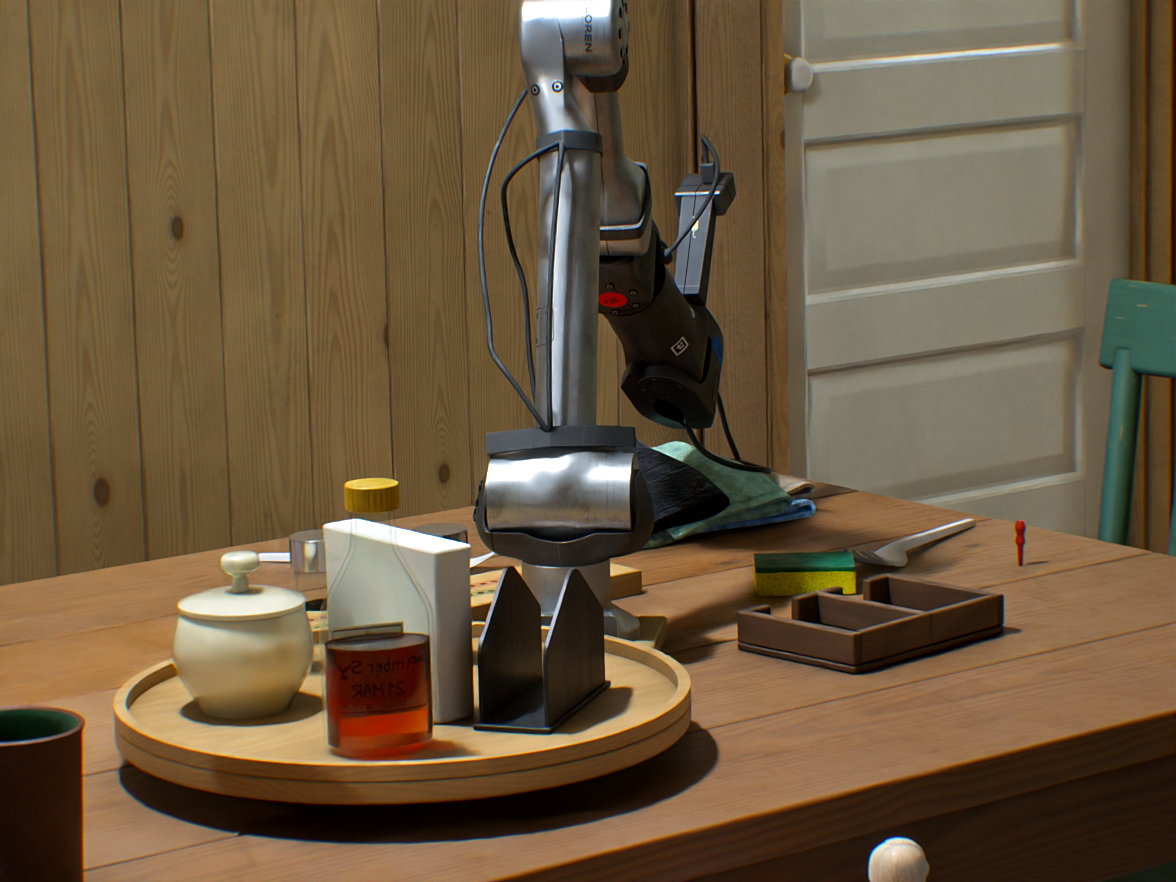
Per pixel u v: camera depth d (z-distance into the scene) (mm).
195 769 2172
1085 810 2438
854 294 5567
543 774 2153
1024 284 5789
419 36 4895
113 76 4609
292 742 2220
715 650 2589
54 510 4639
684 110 5176
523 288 2618
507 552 2539
